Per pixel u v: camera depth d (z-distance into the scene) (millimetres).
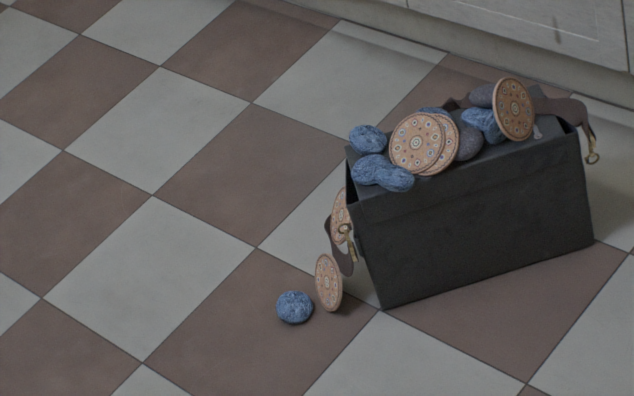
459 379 1905
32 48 2936
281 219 2274
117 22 2918
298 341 2048
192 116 2574
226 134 2499
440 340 1970
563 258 2025
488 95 1882
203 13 2847
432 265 1988
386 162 1880
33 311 2273
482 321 1975
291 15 2745
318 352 2020
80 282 2296
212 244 2275
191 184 2415
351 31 2641
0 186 2576
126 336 2163
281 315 2063
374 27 2622
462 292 2030
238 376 2028
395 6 2518
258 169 2394
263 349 2056
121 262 2306
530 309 1967
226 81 2631
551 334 1920
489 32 2259
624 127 2208
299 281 2147
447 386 1901
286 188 2332
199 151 2483
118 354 2137
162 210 2382
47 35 2960
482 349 1935
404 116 2392
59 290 2295
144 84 2704
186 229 2324
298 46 2653
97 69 2796
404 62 2514
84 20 2965
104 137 2603
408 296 2028
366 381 1950
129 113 2641
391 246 1943
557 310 1951
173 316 2168
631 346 1864
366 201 1867
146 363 2104
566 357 1881
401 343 1987
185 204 2377
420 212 1905
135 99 2672
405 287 2011
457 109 1977
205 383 2036
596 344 1884
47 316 2253
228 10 2828
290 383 1988
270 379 2006
